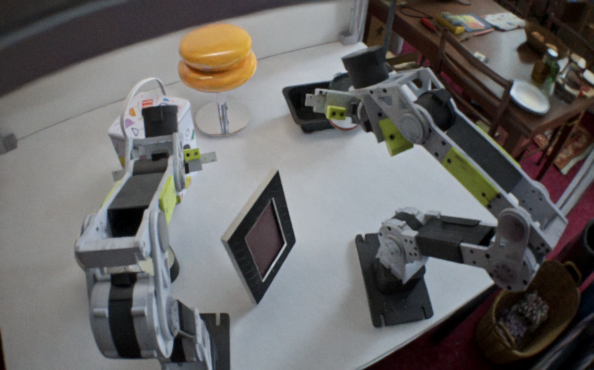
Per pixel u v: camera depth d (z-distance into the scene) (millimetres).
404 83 526
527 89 1323
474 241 544
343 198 936
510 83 1160
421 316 743
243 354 700
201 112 1100
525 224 426
